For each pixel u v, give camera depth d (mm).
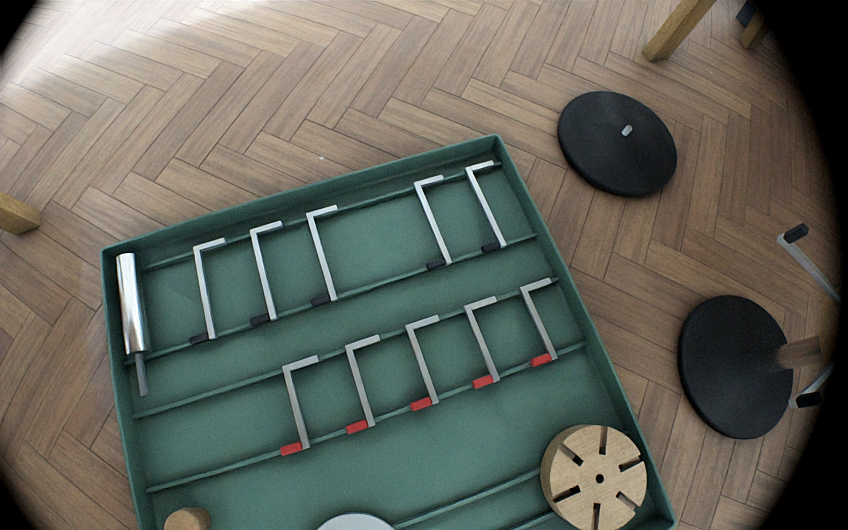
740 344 375
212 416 361
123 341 354
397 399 370
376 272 412
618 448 328
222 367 377
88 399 365
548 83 508
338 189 438
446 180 443
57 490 334
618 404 361
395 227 429
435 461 353
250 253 416
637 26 557
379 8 550
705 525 334
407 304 401
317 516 335
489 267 416
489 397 372
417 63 514
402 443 357
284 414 364
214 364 377
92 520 327
